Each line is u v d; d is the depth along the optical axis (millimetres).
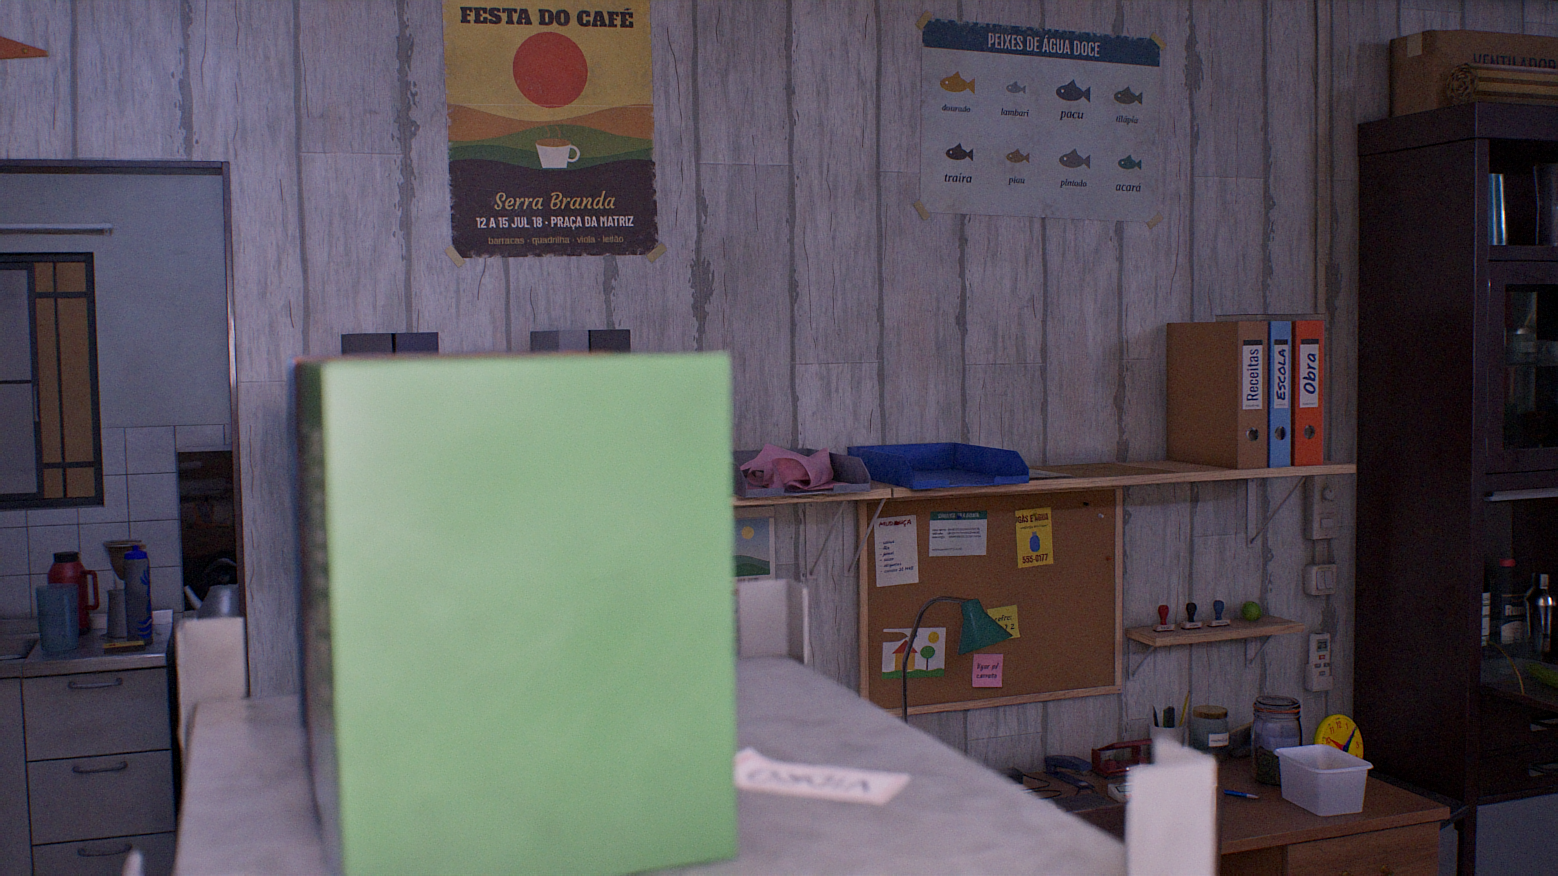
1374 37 3741
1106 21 3495
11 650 4641
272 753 661
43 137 2792
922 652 3424
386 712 468
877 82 3321
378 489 464
